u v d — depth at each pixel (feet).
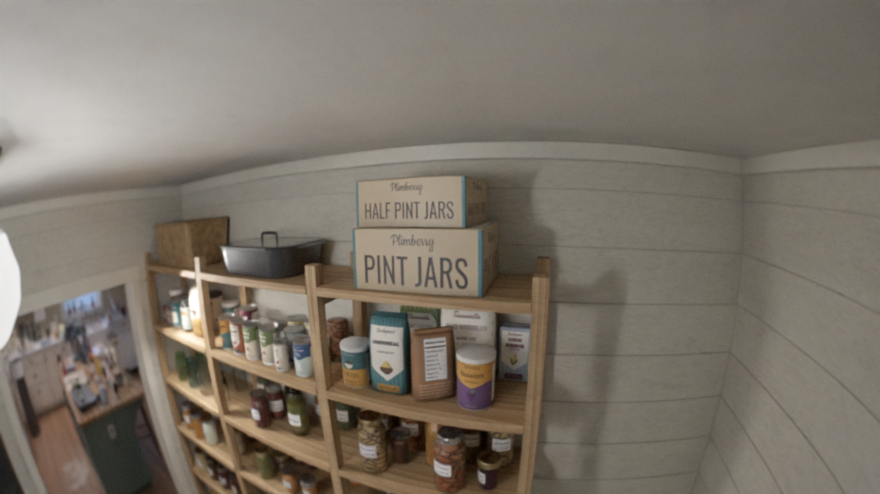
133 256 4.059
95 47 0.480
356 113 2.090
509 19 0.926
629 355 3.233
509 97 1.811
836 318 1.023
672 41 0.842
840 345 0.933
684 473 3.080
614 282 3.205
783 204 1.841
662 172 2.925
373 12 0.871
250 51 0.965
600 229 3.196
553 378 3.497
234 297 4.817
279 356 3.467
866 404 0.494
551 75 1.405
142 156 2.061
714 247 2.806
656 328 3.103
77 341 7.900
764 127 1.362
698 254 2.879
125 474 5.988
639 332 3.167
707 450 2.916
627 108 1.765
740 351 2.564
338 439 3.349
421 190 2.783
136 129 1.363
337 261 4.111
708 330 2.901
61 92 0.536
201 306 3.742
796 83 0.675
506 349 3.385
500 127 2.668
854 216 0.826
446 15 0.916
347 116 2.147
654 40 0.877
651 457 3.216
